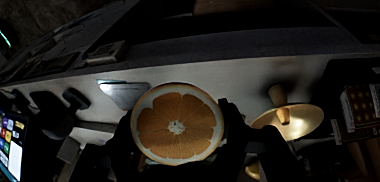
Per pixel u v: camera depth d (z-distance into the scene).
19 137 0.315
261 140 0.095
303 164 0.456
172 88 0.115
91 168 0.086
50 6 1.267
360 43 0.207
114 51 0.348
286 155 0.075
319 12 0.327
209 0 0.492
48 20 1.403
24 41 1.711
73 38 0.706
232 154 0.079
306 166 0.411
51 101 0.454
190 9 1.184
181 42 0.347
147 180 0.077
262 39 0.286
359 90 0.197
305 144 0.437
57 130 0.318
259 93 0.292
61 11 1.308
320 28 0.270
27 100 0.575
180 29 1.331
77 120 0.552
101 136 0.552
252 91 0.291
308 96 0.274
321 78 0.233
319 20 0.336
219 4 0.496
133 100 0.370
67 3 1.237
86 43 0.551
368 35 0.214
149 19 0.960
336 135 0.237
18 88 0.516
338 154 0.406
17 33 1.606
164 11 1.205
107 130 0.508
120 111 0.435
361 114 0.179
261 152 0.099
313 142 0.422
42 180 0.359
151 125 0.120
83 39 0.611
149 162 0.711
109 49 0.366
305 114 0.221
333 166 0.415
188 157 0.128
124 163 0.082
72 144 0.721
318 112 0.194
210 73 0.275
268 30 0.304
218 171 0.072
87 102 0.419
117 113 0.449
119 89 0.347
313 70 0.228
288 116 0.226
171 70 0.285
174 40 0.362
